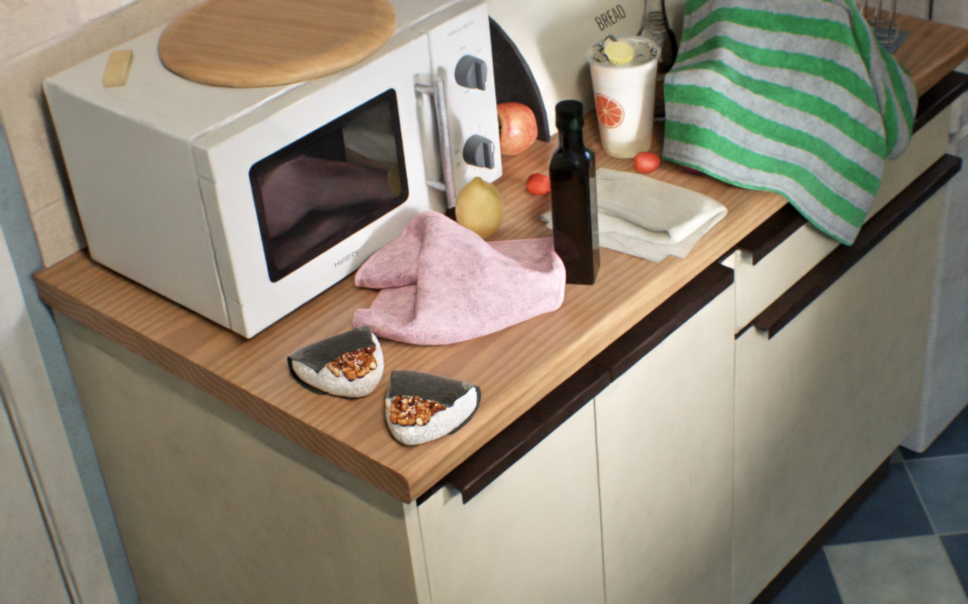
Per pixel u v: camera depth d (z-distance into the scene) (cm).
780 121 192.3
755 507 222.6
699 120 186.6
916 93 205.8
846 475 246.6
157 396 181.3
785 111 192.4
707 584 218.4
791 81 192.4
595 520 186.4
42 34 175.4
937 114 220.2
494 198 181.0
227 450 175.6
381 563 163.5
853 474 248.8
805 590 255.0
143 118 161.4
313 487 165.6
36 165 180.7
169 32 175.7
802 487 233.9
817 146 195.0
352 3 178.4
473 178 180.9
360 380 158.3
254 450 170.9
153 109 163.0
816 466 235.5
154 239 171.9
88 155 172.8
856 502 268.4
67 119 172.0
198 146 155.7
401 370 158.4
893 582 255.0
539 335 167.1
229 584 194.2
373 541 162.3
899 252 233.0
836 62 193.3
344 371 157.8
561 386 170.2
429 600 163.7
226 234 160.6
